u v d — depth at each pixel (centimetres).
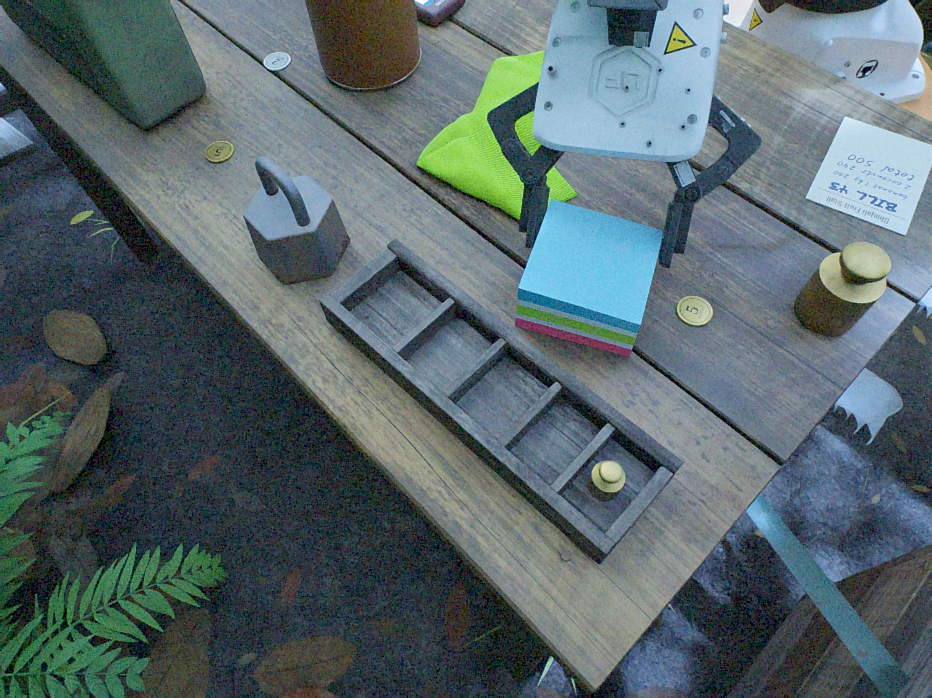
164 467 121.3
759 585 107.1
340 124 53.4
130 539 114.7
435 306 42.5
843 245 44.8
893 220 45.6
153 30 48.1
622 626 33.2
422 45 57.7
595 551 33.4
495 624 105.5
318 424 124.6
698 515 35.9
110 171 51.1
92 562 112.7
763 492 114.9
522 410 38.6
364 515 115.4
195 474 120.2
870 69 69.9
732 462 37.3
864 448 118.3
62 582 111.4
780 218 46.6
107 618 97.3
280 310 43.8
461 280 44.5
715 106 37.6
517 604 33.9
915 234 45.1
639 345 41.4
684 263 44.5
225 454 122.2
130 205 50.8
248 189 49.6
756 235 45.6
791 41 66.9
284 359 41.9
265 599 108.8
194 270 46.0
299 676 102.5
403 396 40.2
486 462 37.4
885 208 46.2
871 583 78.8
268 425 124.9
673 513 36.0
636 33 34.7
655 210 47.0
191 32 59.9
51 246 149.7
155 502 118.0
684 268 44.3
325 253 43.2
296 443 122.8
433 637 104.9
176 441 123.9
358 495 117.2
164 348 134.5
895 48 67.9
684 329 41.9
